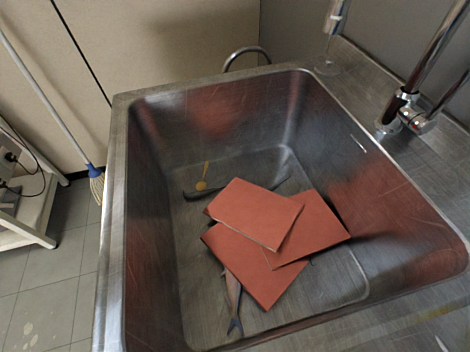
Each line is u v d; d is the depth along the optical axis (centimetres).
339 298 54.1
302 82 64.8
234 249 57.4
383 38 48.7
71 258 126.1
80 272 121.3
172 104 61.7
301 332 27.2
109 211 38.2
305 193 68.0
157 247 49.5
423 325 27.6
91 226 137.2
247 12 107.8
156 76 119.8
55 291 116.2
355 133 49.8
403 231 43.0
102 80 114.5
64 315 109.6
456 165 39.7
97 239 132.0
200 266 59.9
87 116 126.9
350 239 59.8
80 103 120.5
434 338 26.8
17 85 106.6
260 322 51.9
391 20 46.0
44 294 115.6
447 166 40.6
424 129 39.3
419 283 38.3
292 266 56.9
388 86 49.1
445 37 33.1
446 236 35.4
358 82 57.1
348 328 27.2
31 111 117.2
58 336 104.6
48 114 120.6
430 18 39.1
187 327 52.0
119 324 28.6
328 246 58.3
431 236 37.8
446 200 36.7
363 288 55.1
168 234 61.5
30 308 112.1
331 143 59.0
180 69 120.2
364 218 52.8
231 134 74.8
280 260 55.9
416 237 40.6
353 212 56.3
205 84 60.1
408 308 28.2
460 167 39.1
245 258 56.3
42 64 102.8
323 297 54.3
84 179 159.1
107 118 130.9
